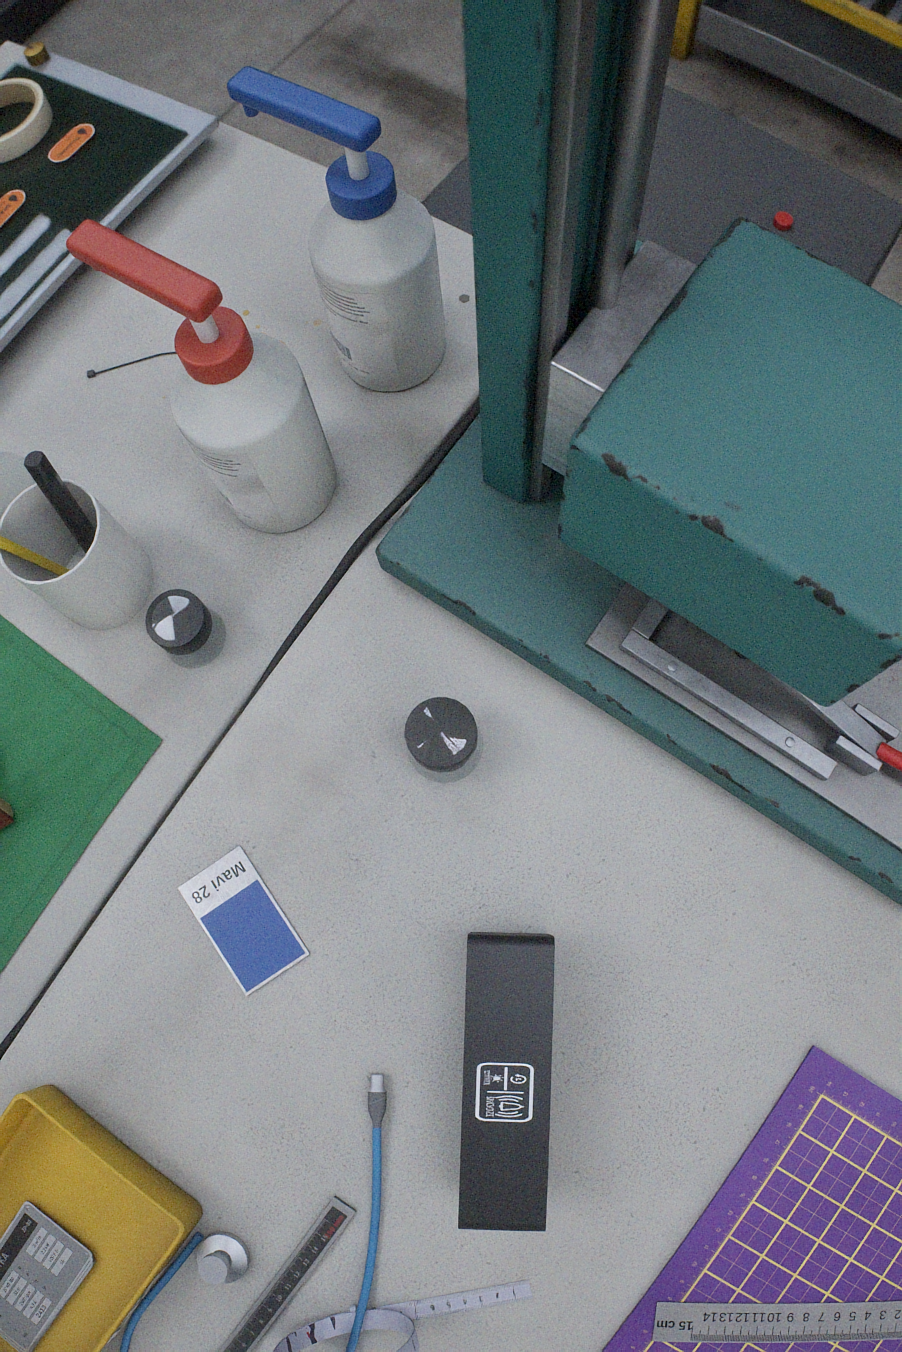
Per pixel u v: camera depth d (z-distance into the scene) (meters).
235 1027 0.545
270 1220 0.517
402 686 0.591
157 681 0.650
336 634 0.600
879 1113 0.514
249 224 0.742
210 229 0.743
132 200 0.717
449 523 0.572
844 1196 0.503
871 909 0.547
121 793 0.630
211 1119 0.532
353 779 0.578
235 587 0.664
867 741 0.506
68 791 0.632
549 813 0.569
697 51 1.778
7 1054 0.544
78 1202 0.519
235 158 0.762
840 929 0.545
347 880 0.564
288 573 0.665
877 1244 0.495
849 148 1.702
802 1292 0.491
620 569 0.473
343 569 0.613
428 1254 0.510
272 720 0.589
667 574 0.443
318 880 0.565
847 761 0.517
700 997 0.540
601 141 0.329
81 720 0.643
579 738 0.579
